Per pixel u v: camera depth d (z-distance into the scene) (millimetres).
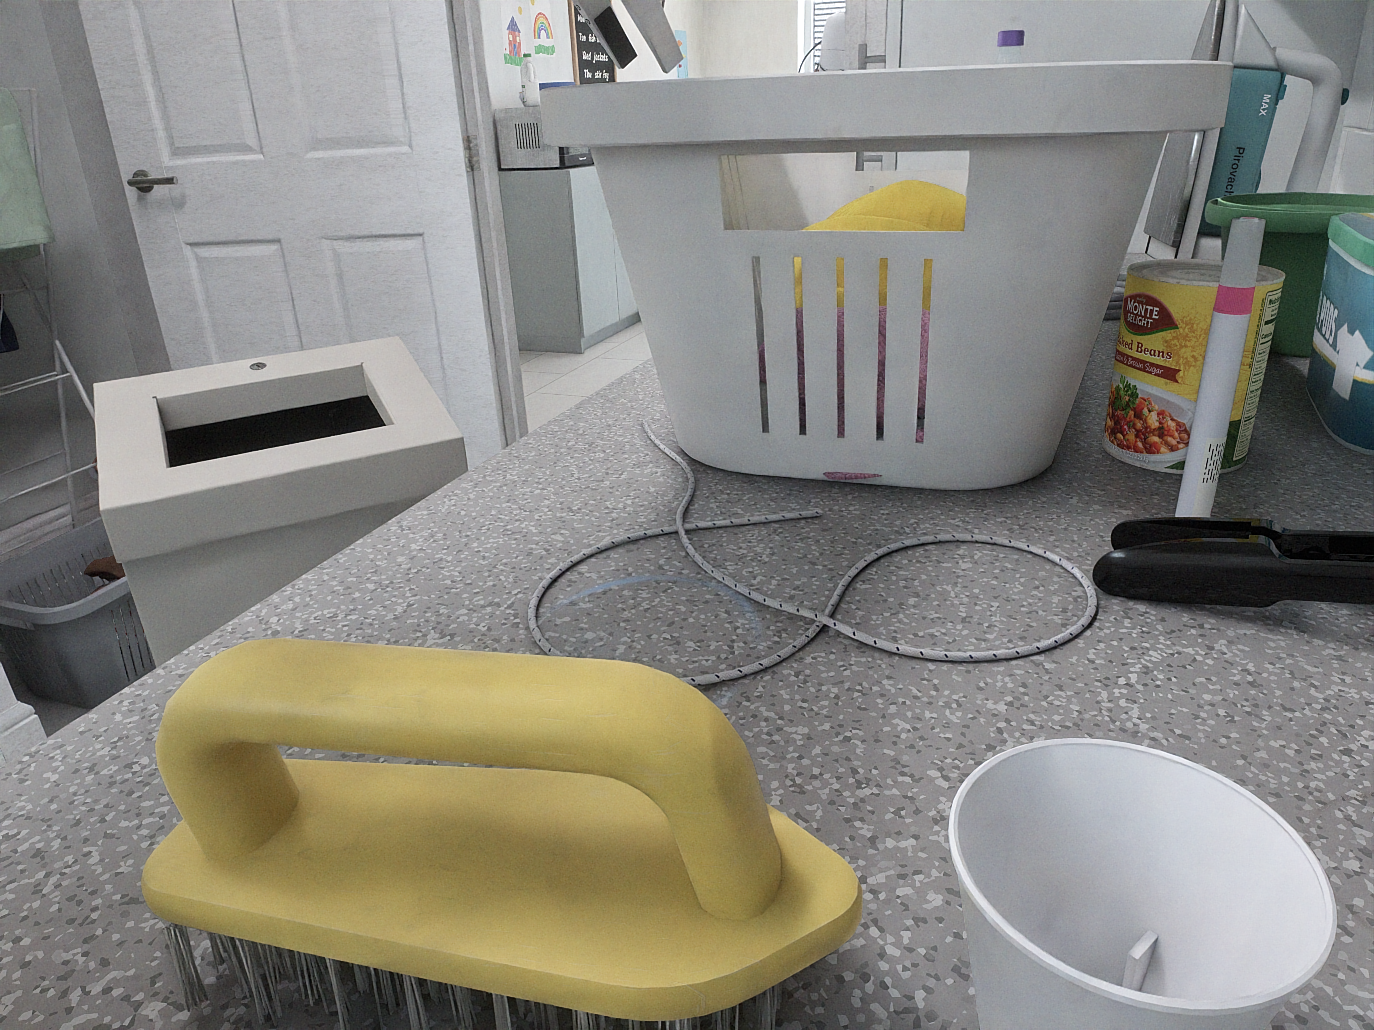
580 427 590
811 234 415
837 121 366
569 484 500
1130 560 357
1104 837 196
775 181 772
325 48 1907
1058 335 419
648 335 498
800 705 308
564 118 413
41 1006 209
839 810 262
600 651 344
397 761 289
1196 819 184
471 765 286
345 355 1267
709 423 492
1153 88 336
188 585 1022
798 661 333
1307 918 154
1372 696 298
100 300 2545
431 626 366
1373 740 278
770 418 476
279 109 1966
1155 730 288
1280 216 637
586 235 4327
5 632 1805
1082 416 573
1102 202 382
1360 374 487
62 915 234
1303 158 908
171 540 991
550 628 361
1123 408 493
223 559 1032
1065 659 327
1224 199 729
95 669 1810
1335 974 204
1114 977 201
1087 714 297
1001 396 434
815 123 369
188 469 1017
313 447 1073
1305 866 160
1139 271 486
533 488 497
